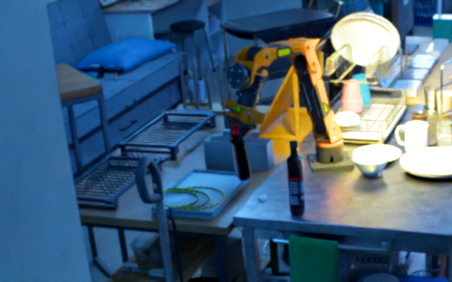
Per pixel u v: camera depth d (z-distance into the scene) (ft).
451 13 28.758
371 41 10.301
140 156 10.389
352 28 10.189
